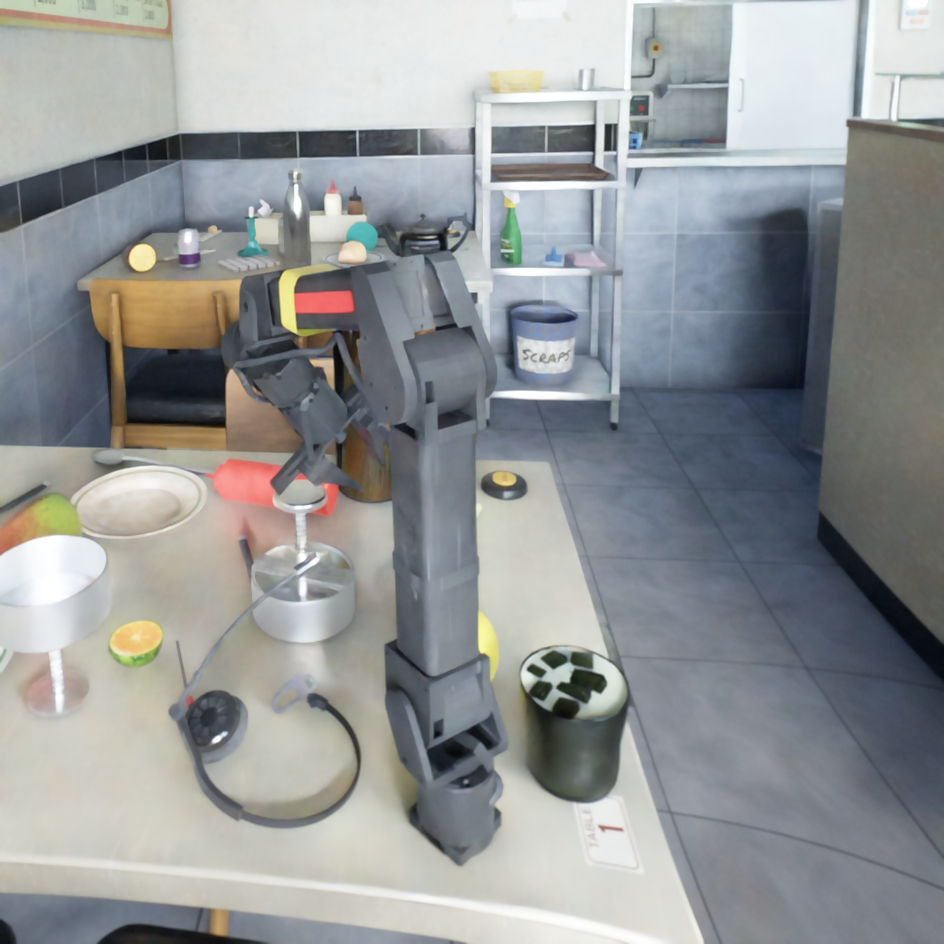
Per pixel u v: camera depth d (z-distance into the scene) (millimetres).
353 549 1058
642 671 1848
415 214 3442
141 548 1077
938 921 1418
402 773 719
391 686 672
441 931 615
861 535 2078
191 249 2524
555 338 3079
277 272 813
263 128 3474
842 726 1699
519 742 747
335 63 3387
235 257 2688
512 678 827
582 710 670
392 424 607
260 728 775
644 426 3077
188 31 3446
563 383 3137
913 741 1684
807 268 3269
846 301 2147
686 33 6463
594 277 3338
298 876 631
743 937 1344
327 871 634
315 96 3422
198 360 2577
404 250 2410
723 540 2336
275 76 3430
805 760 1620
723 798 1538
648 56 6464
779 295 3302
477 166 3325
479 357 621
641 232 3332
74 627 758
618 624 2008
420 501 616
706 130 6566
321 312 717
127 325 2236
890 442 1943
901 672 1843
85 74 2570
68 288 2416
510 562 1020
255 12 3396
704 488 2622
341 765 730
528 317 3305
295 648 882
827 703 1751
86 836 670
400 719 646
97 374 2625
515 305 3451
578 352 3450
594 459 2839
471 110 3347
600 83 3263
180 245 2528
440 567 624
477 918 609
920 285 1818
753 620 1999
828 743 1659
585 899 613
